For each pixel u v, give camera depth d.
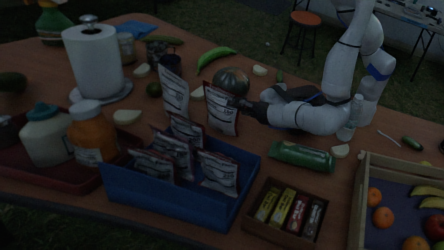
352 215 0.624
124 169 0.425
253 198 0.596
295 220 0.548
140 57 0.864
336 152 0.819
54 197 0.464
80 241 0.854
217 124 0.708
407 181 0.789
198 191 0.552
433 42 3.491
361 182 0.669
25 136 0.452
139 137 0.573
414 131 1.071
